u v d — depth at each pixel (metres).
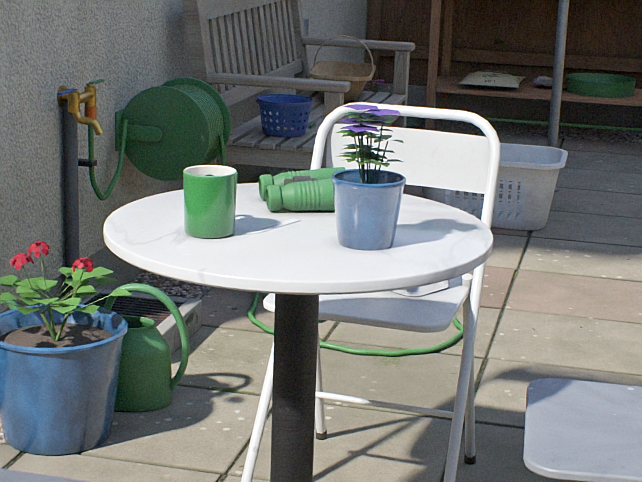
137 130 3.887
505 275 4.330
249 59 5.210
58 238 3.580
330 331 3.731
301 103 4.331
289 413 2.047
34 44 3.324
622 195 5.579
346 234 1.874
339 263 1.801
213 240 1.897
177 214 2.040
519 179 4.848
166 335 3.416
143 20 4.046
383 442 2.978
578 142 6.765
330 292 1.721
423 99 7.465
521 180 4.848
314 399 2.066
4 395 2.830
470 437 2.840
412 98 7.479
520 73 7.309
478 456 2.922
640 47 7.120
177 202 2.118
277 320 2.023
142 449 2.893
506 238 4.803
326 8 6.423
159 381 3.096
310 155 4.238
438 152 2.730
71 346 2.871
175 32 4.338
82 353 2.774
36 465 2.799
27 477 0.456
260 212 2.071
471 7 7.284
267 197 2.088
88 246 3.790
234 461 2.861
